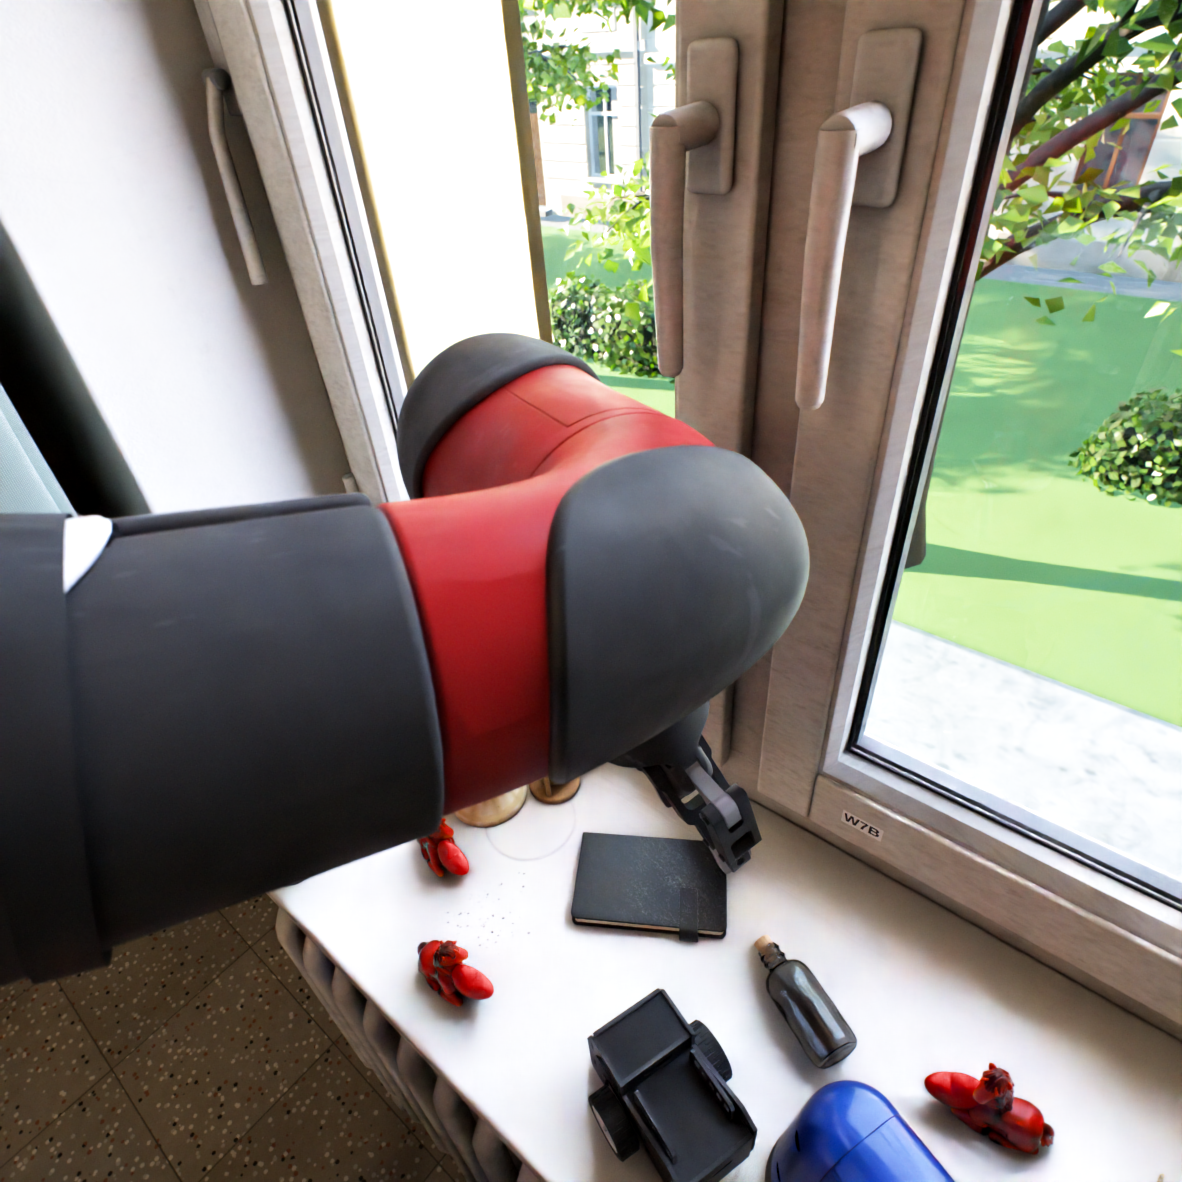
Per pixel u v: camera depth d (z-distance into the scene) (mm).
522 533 167
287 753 140
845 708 617
